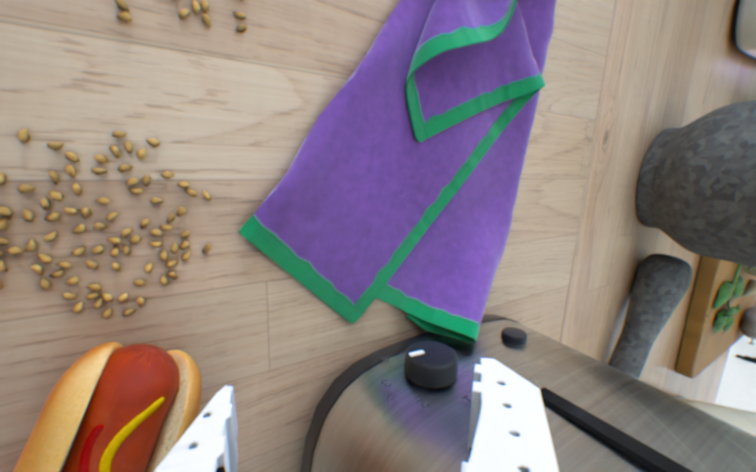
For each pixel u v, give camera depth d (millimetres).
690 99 344
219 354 149
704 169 267
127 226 122
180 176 128
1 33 98
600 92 262
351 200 164
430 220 193
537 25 200
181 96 123
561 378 162
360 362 178
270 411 167
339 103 147
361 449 142
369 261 177
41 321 115
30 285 112
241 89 133
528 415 83
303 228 154
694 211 276
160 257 128
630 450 121
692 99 346
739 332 578
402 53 160
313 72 146
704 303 458
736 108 272
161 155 123
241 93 133
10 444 117
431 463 125
